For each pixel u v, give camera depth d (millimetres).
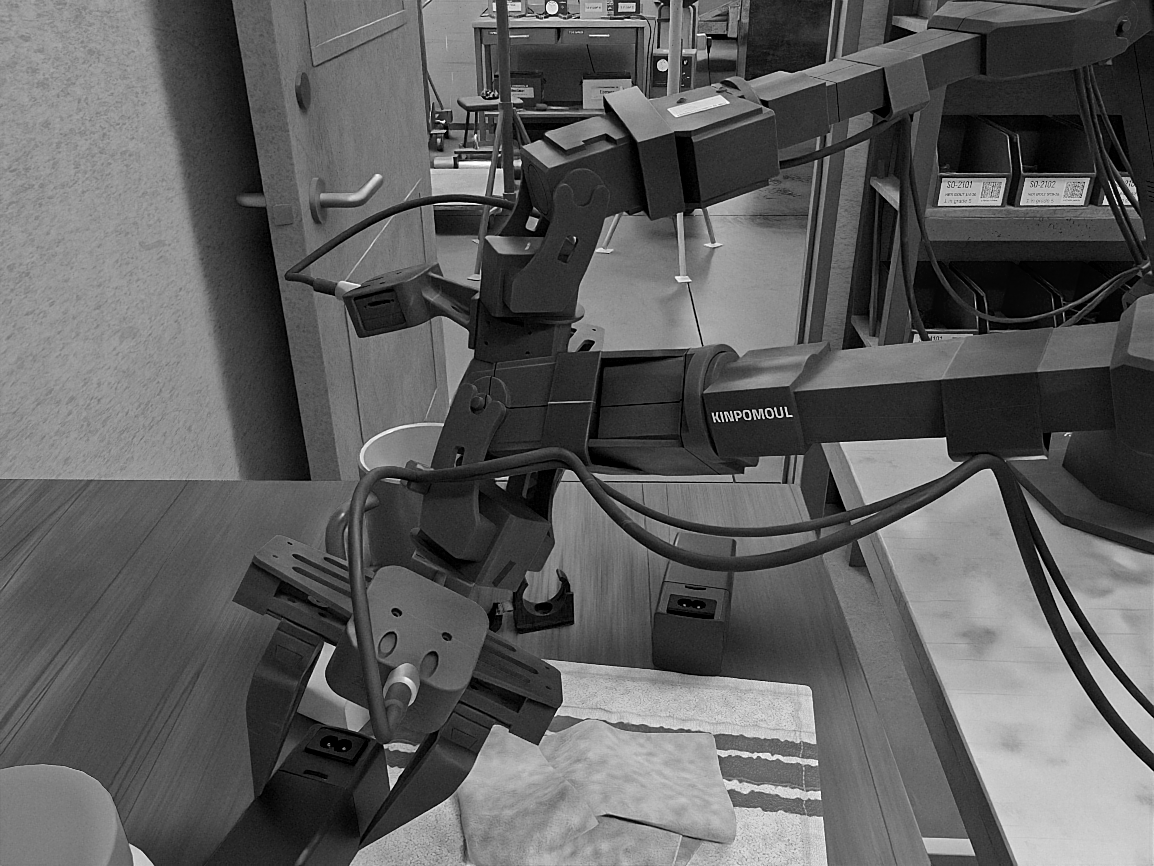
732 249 4345
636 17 6001
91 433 997
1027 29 485
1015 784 495
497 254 468
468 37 6672
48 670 573
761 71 6900
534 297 470
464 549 386
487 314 503
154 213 1134
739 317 3587
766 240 4466
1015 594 636
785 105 473
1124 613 618
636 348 3329
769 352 363
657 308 3678
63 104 942
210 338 1298
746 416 334
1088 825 472
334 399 1344
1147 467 693
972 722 534
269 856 405
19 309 873
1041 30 483
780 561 293
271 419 1539
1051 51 487
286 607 410
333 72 1331
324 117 1289
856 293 2153
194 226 1245
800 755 507
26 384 884
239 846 409
